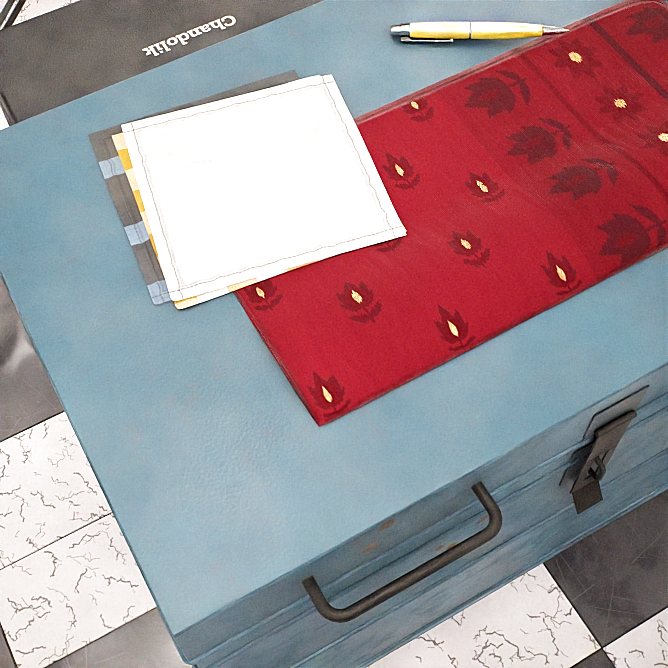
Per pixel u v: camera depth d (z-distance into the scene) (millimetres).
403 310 631
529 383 617
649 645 952
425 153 713
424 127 726
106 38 1128
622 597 977
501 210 676
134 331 643
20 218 693
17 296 659
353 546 583
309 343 624
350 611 572
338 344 622
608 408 630
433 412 608
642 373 620
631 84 745
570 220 665
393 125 727
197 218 683
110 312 651
